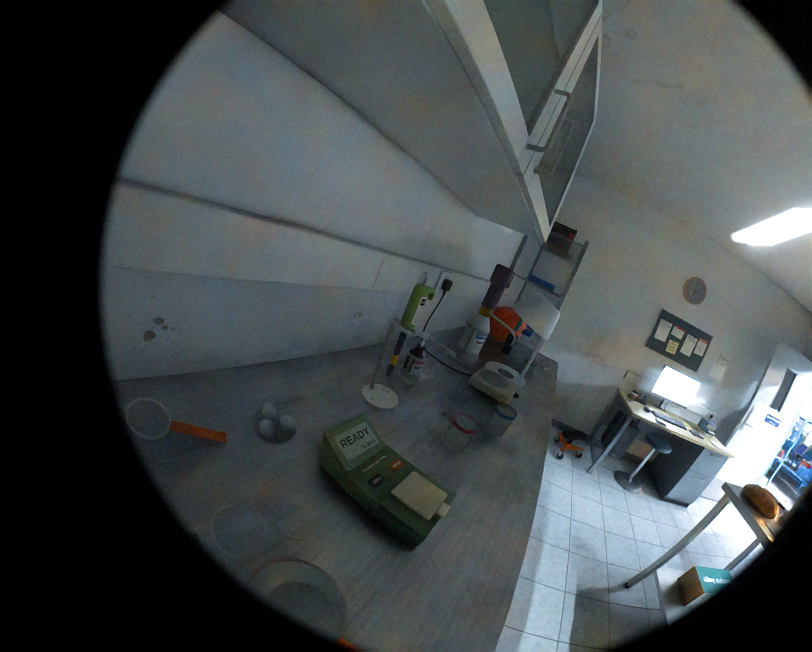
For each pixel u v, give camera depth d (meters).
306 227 0.386
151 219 0.115
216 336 0.277
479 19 0.139
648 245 2.273
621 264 2.367
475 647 0.085
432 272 0.800
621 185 2.231
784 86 0.326
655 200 2.095
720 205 1.453
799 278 1.219
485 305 0.971
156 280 0.157
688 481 1.387
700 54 0.542
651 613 0.377
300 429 0.311
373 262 0.540
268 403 0.287
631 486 1.619
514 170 0.400
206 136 0.160
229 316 0.296
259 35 0.133
